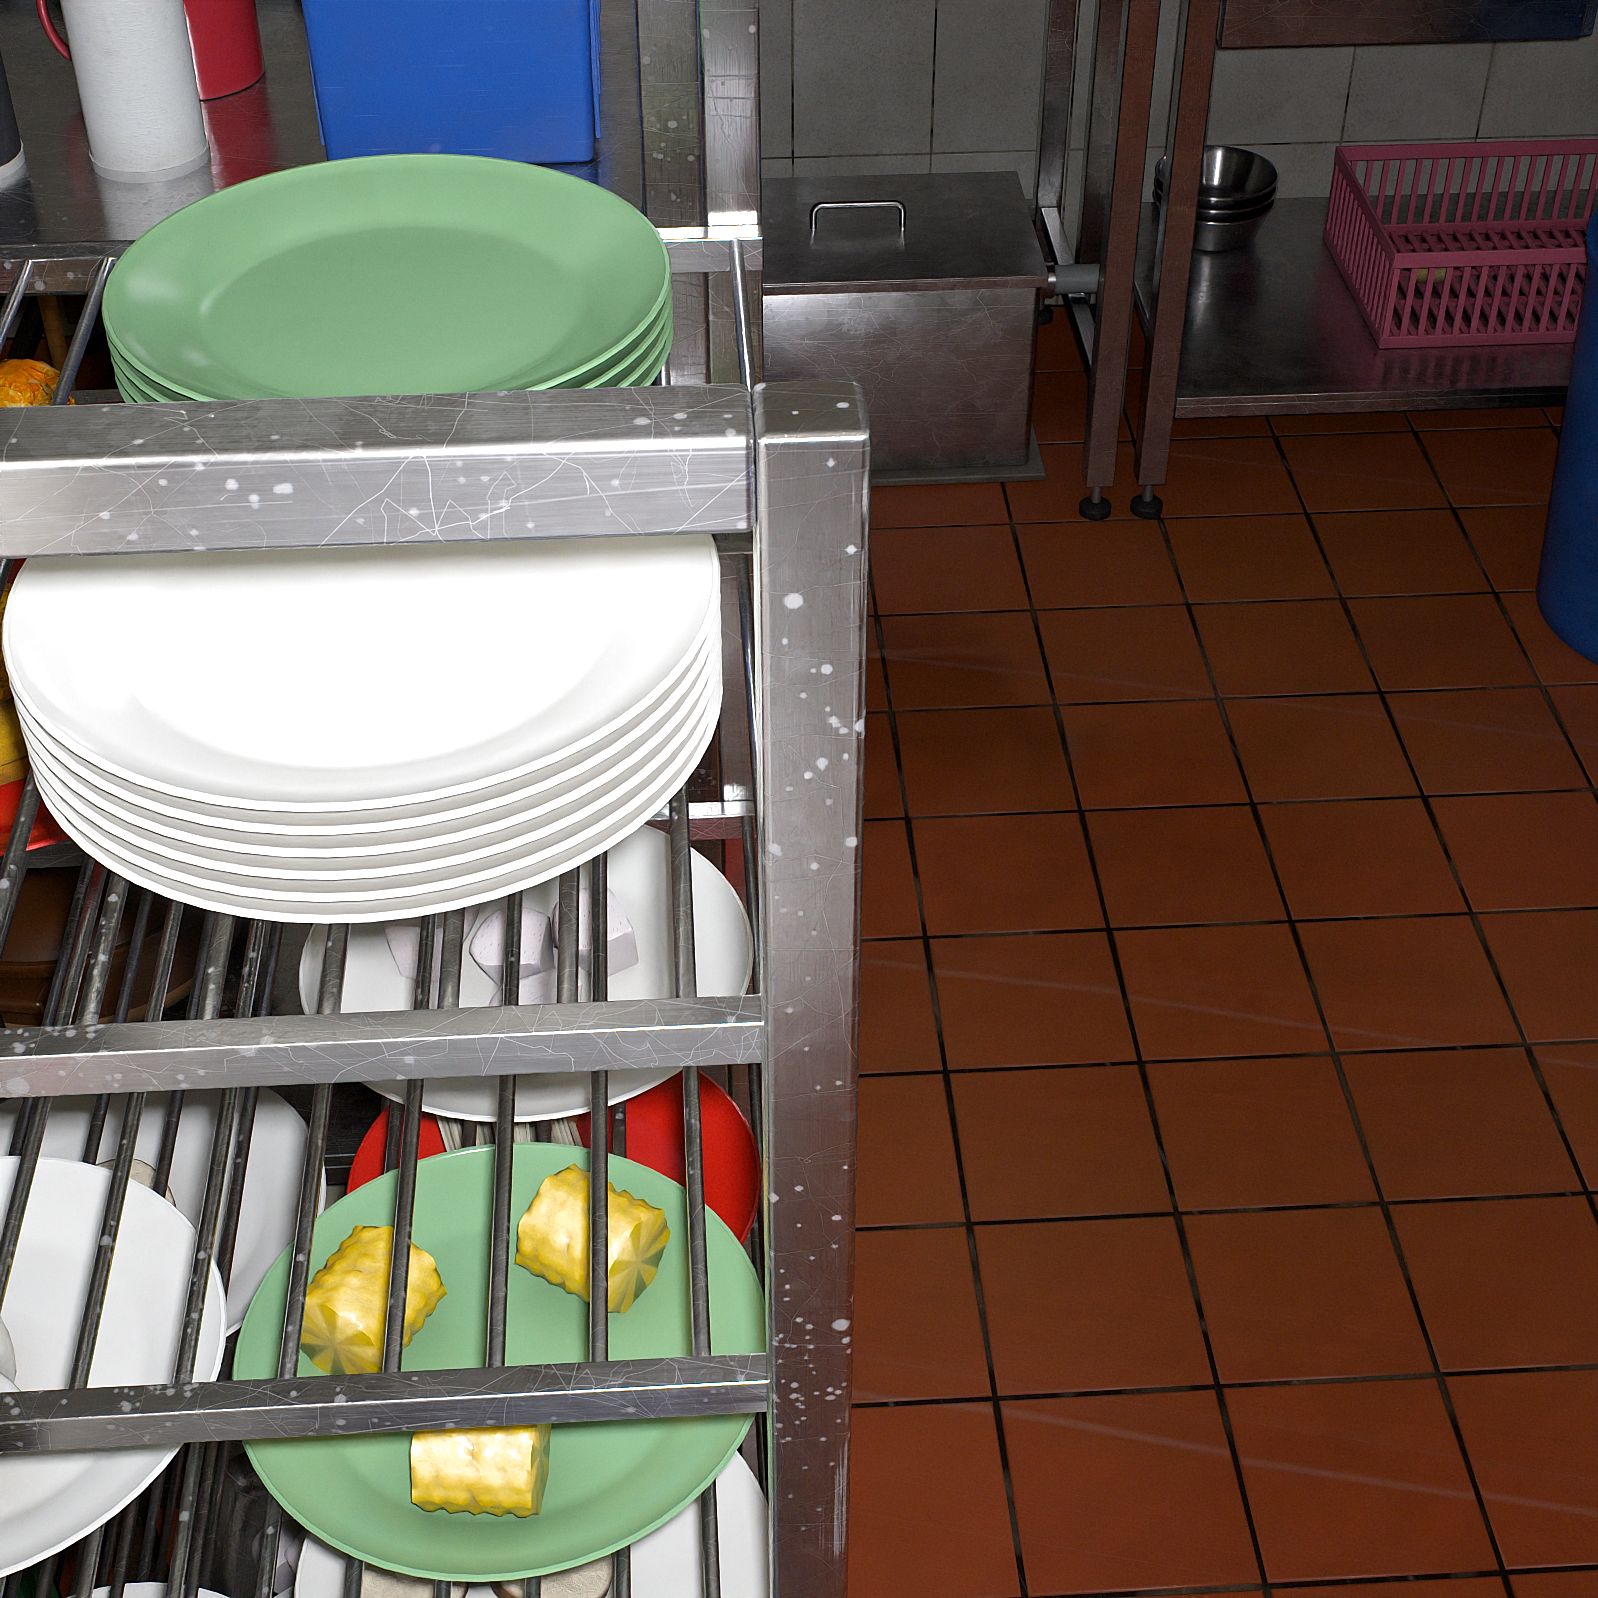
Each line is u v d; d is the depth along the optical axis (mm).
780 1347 703
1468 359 3179
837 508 518
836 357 3162
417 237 945
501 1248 796
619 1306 957
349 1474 903
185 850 652
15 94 1369
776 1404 721
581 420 511
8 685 957
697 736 701
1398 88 3480
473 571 738
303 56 1410
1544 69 3476
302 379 859
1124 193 2909
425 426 509
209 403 516
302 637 711
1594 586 2899
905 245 3164
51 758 668
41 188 1275
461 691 691
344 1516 880
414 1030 650
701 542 725
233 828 634
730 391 520
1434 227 3450
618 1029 651
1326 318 3267
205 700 687
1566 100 3509
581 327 883
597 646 705
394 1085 1045
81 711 663
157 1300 964
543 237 939
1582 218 3458
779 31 3368
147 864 658
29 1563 861
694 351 1289
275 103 1359
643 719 671
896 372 3183
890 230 3197
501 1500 869
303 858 651
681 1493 885
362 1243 939
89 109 1264
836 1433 732
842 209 3246
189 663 701
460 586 731
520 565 740
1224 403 3112
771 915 593
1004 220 3220
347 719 680
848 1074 631
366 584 732
